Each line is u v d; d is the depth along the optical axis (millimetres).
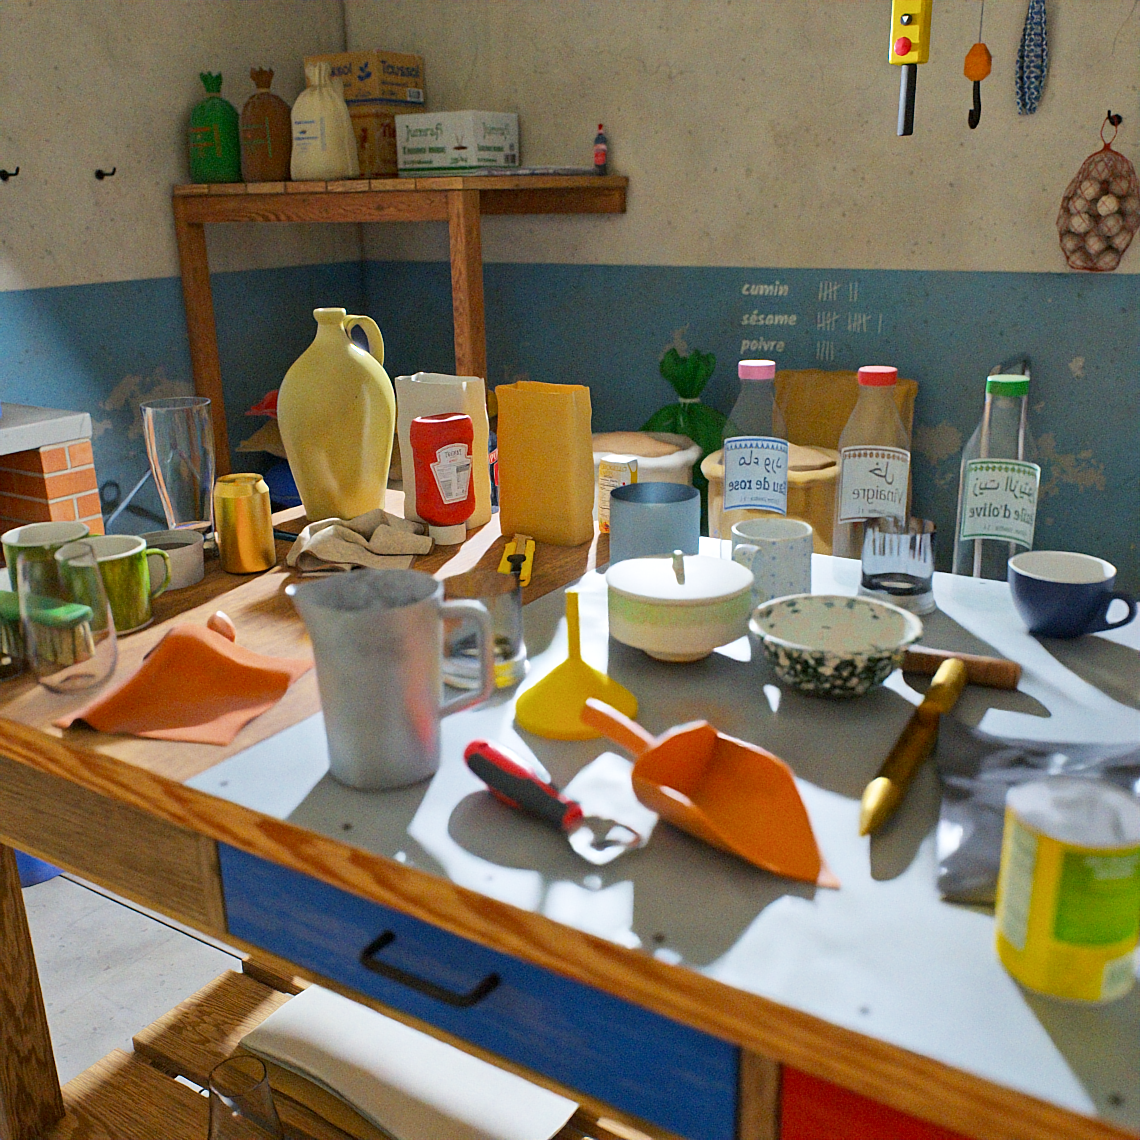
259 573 1429
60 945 2104
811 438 3178
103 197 3380
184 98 3560
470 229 3033
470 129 3573
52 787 1102
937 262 3214
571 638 1002
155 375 3620
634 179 3635
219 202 3464
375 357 1680
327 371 1576
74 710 1055
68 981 2006
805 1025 650
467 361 3128
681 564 1123
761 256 3481
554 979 806
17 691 1099
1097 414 3098
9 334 3198
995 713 1011
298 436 1582
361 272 4316
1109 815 651
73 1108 1426
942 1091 614
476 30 3791
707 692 1066
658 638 1085
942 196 3160
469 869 794
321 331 1602
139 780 946
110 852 1078
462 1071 1425
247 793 902
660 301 3699
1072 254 2919
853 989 668
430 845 825
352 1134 1363
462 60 3850
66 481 2859
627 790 895
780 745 962
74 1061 1819
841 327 3407
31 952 1338
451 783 911
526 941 753
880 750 950
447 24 3843
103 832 1075
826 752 948
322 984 955
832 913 738
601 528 1561
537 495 1513
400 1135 1331
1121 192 2817
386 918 887
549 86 3704
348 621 850
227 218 3465
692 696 1058
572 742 974
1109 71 2871
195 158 3539
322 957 945
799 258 3421
